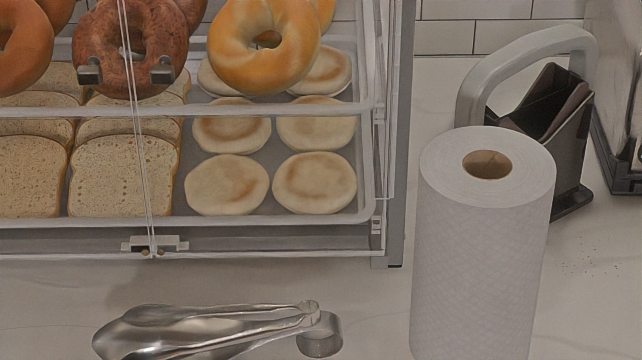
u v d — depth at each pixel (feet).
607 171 4.408
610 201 4.398
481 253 3.286
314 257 4.144
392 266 4.091
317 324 3.666
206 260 4.133
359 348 3.782
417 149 4.674
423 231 3.393
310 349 3.763
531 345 3.790
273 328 3.617
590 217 4.322
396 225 3.967
